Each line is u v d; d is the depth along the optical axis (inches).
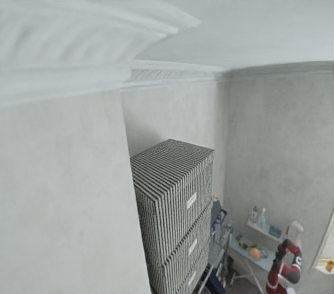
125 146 15.63
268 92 62.57
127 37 11.01
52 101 10.19
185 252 27.08
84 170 12.71
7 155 8.62
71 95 11.09
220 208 46.78
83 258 13.68
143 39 12.02
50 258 11.38
